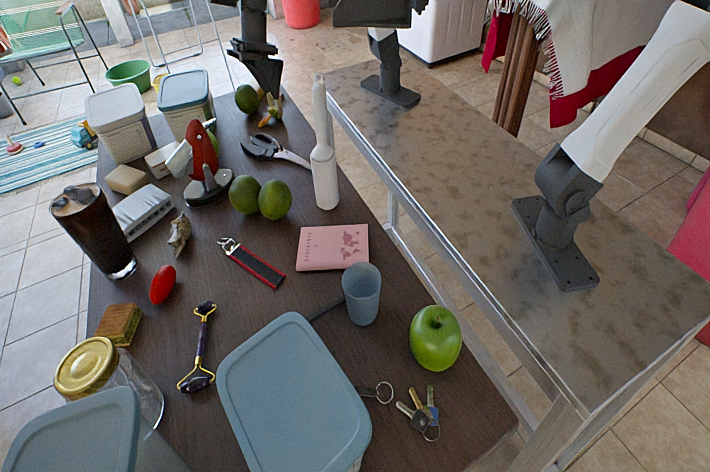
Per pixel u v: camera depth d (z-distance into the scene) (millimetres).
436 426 483
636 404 1261
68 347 1503
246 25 755
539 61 2795
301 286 645
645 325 531
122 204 762
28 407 1347
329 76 1132
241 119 1045
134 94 940
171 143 911
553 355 507
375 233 722
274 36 3796
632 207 1896
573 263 598
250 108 1027
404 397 510
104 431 310
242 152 933
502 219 687
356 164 2252
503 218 688
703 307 546
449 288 1612
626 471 1131
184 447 480
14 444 305
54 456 299
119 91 956
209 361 559
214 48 3647
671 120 2120
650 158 2161
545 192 564
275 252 701
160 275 627
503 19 1685
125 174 836
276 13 4110
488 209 706
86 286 1711
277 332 466
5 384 1410
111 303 639
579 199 535
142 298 643
